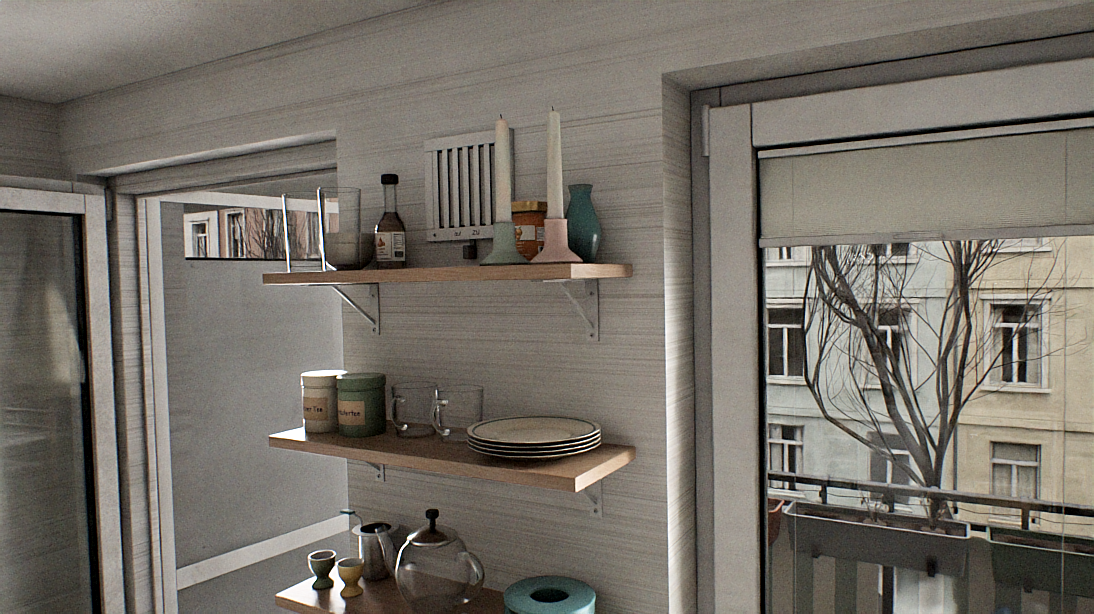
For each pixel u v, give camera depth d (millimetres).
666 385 1098
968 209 983
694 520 1210
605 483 1156
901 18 915
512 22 1205
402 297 1352
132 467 1981
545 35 1174
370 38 1363
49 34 1393
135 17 1317
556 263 975
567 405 1184
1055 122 927
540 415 1191
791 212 1104
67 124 1913
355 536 1441
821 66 1058
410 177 1329
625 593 1147
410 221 1334
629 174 1111
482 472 1029
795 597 1129
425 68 1301
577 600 1070
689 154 1185
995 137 969
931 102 989
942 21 892
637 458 1126
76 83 1734
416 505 1357
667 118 1100
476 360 1272
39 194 1722
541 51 1179
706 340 1185
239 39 1452
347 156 1406
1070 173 933
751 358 1129
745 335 1132
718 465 1163
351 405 1225
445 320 1303
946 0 889
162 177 1835
